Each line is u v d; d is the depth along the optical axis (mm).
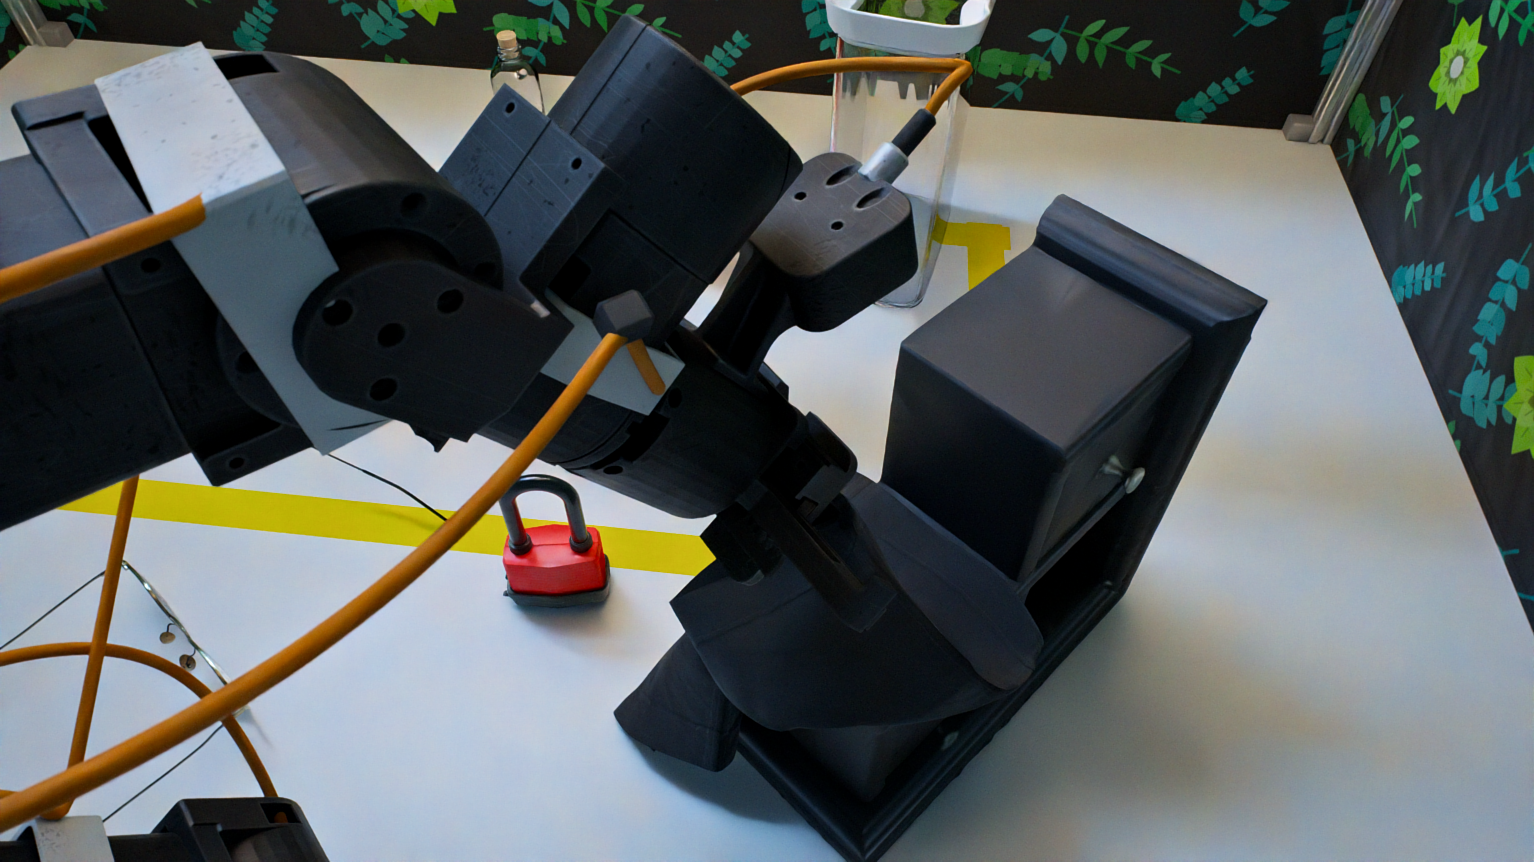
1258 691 569
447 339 216
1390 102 816
